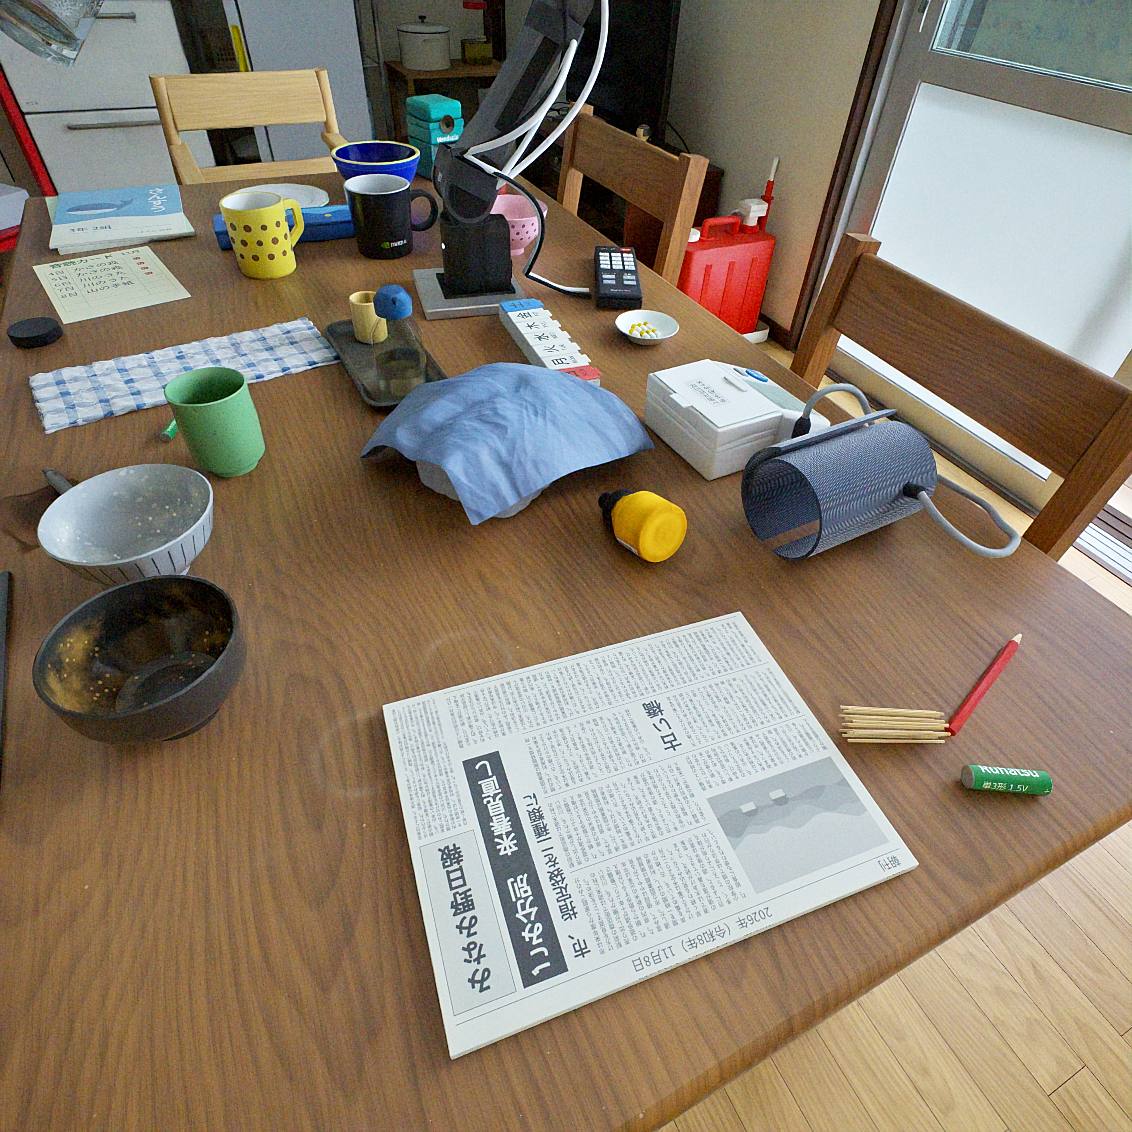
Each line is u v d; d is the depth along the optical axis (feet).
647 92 7.618
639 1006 1.120
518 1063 1.059
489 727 1.458
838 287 2.644
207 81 4.743
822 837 1.314
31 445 2.144
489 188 2.651
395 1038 1.076
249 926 1.183
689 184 3.345
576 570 1.842
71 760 1.390
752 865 1.270
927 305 2.349
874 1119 2.844
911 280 2.393
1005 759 1.478
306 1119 1.001
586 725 1.471
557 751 1.423
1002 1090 2.931
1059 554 2.142
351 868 1.259
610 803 1.346
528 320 2.739
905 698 1.583
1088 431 1.964
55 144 8.745
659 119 7.561
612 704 1.512
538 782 1.372
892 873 1.270
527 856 1.265
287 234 3.073
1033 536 2.126
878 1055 3.004
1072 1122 2.863
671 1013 1.115
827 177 6.665
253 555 1.834
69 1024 1.072
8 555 1.798
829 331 2.762
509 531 1.944
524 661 1.616
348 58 8.633
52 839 1.276
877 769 1.449
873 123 6.236
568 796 1.353
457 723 1.462
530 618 1.713
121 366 2.483
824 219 6.805
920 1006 3.145
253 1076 1.035
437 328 2.829
